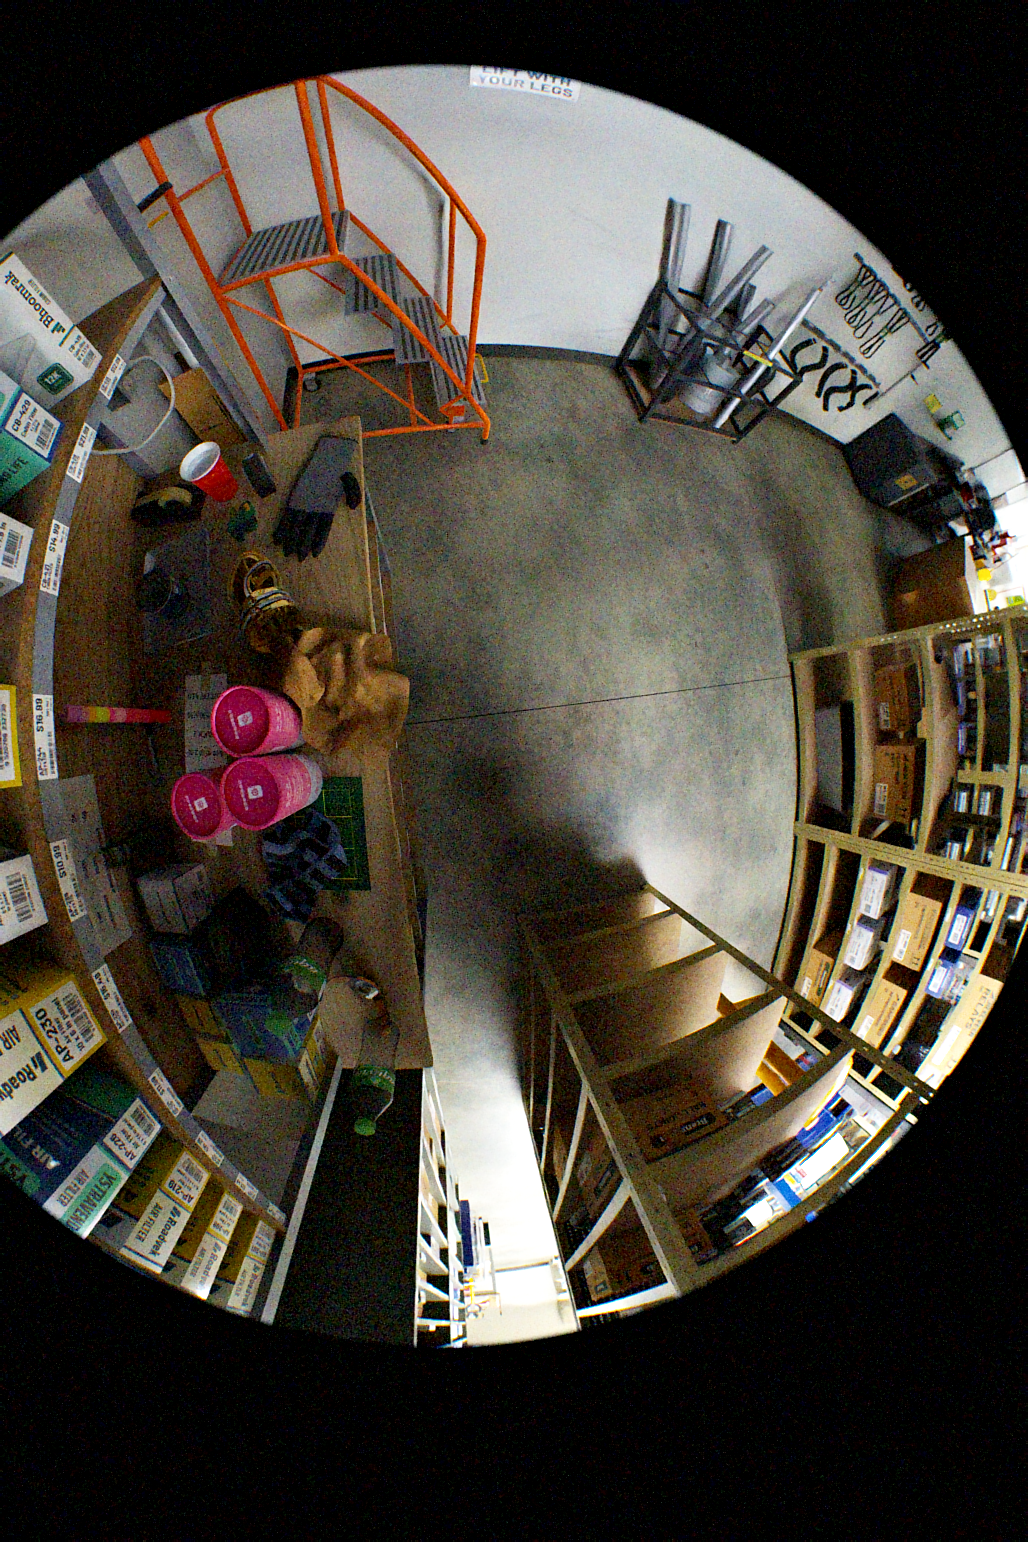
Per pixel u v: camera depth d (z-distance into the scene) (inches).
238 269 20.80
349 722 22.53
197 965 18.34
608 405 60.81
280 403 55.30
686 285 32.21
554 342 55.92
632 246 27.17
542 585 59.16
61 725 15.88
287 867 21.41
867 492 57.18
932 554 43.70
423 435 60.22
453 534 59.45
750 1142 8.73
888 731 39.89
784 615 59.27
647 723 58.38
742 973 56.29
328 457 23.12
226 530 23.07
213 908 18.66
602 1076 21.55
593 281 37.96
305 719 21.08
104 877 17.16
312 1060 18.56
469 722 58.34
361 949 22.36
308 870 20.95
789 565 59.74
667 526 59.74
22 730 6.06
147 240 4.32
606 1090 19.76
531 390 60.81
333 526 23.38
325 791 22.64
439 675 58.59
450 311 45.21
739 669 58.78
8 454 4.70
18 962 4.94
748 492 60.33
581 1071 23.26
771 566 59.67
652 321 44.75
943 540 54.05
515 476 59.92
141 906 19.91
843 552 60.19
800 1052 54.11
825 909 45.18
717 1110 14.98
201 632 22.96
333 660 21.45
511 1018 56.33
